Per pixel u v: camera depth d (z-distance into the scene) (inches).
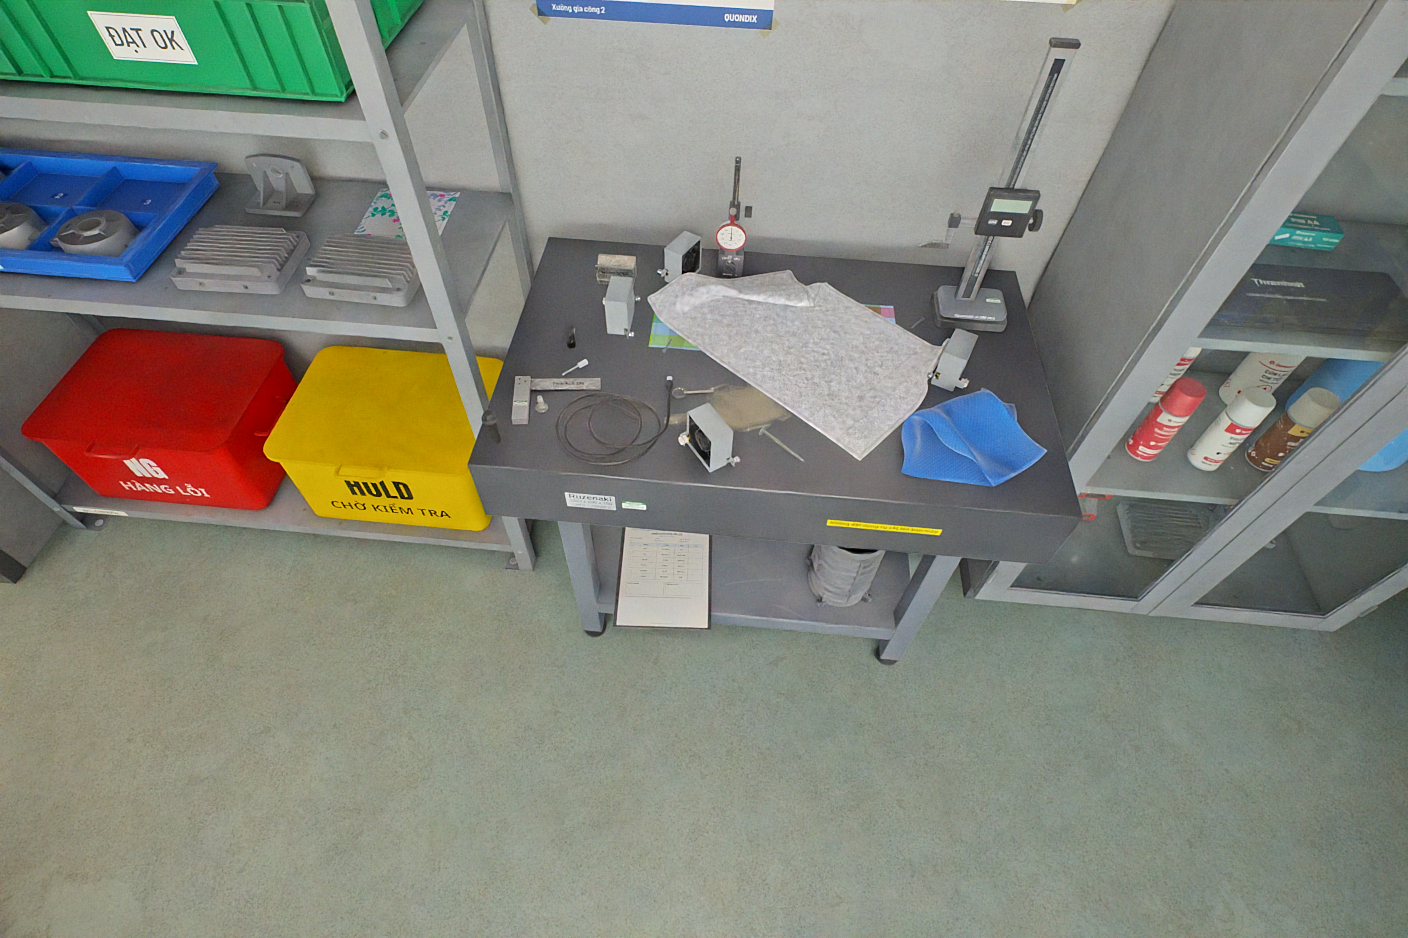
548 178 61.86
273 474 77.44
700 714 69.39
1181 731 69.26
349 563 78.55
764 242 64.83
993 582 71.32
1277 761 67.74
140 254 54.08
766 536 50.86
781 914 59.60
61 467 80.46
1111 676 72.44
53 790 64.27
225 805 63.79
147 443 68.40
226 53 39.30
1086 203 56.88
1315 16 34.92
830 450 48.72
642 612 67.28
